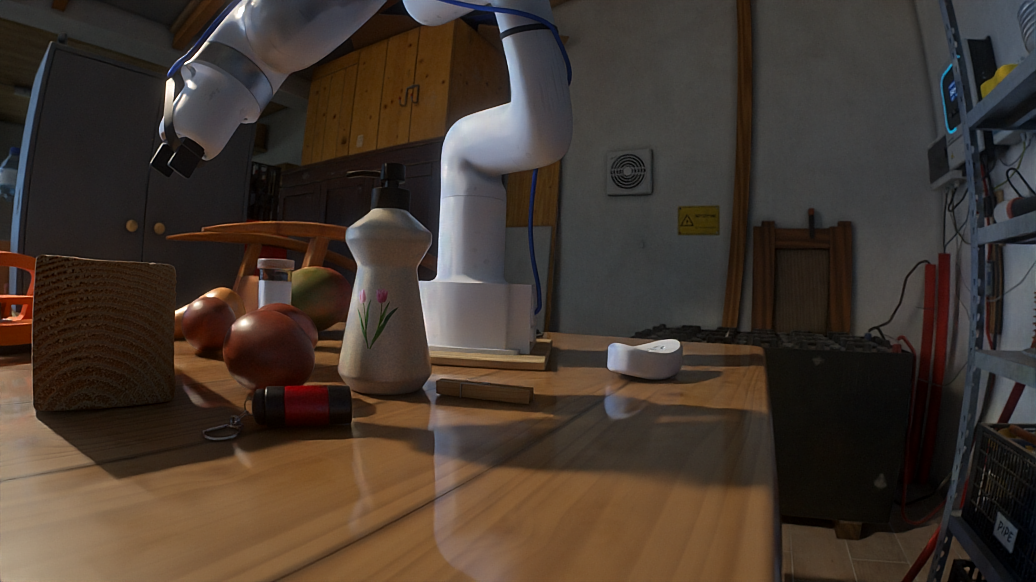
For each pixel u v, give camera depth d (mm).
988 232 700
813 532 1345
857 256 1857
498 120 484
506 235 2620
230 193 1481
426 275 2235
